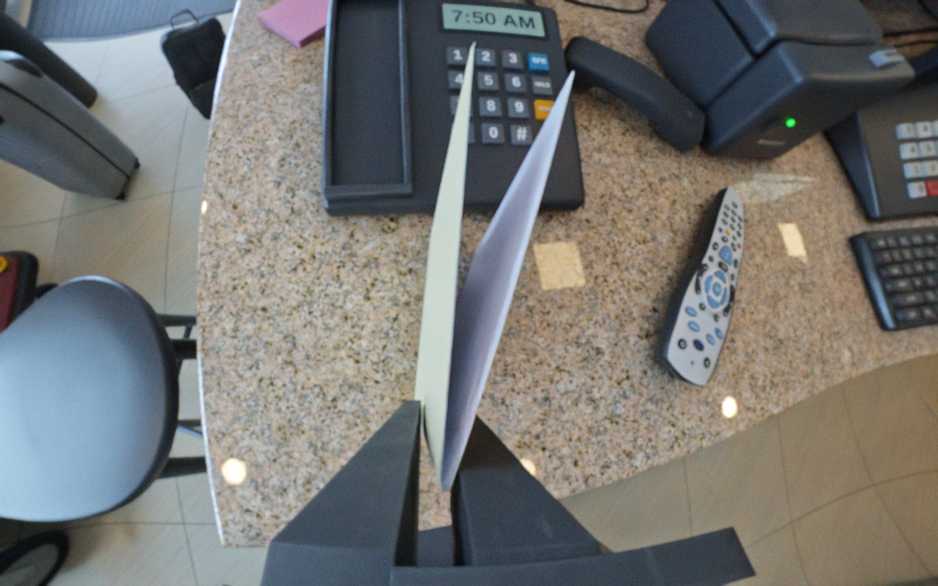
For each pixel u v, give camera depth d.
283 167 0.272
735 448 1.186
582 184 0.273
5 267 0.737
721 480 1.148
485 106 0.259
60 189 1.094
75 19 1.294
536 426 0.248
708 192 0.322
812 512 1.157
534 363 0.259
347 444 0.230
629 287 0.284
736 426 0.267
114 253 1.074
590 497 1.086
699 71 0.304
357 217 0.269
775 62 0.223
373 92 0.252
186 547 0.886
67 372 0.344
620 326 0.275
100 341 0.361
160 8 1.366
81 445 0.327
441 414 0.078
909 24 0.512
